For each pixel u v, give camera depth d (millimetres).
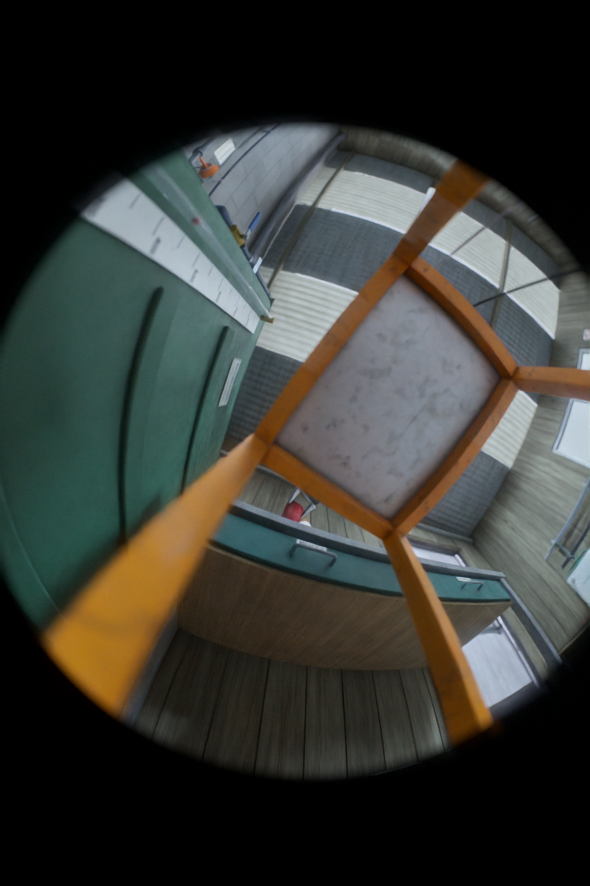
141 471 364
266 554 445
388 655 564
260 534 498
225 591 451
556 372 196
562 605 797
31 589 100
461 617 501
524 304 1567
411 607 241
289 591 440
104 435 247
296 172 1135
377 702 488
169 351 332
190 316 338
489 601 513
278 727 345
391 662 591
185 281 267
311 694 497
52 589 147
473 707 77
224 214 307
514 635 927
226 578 435
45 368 114
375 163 1246
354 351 328
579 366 1200
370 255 1765
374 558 579
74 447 191
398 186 1364
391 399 349
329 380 343
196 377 476
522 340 1714
